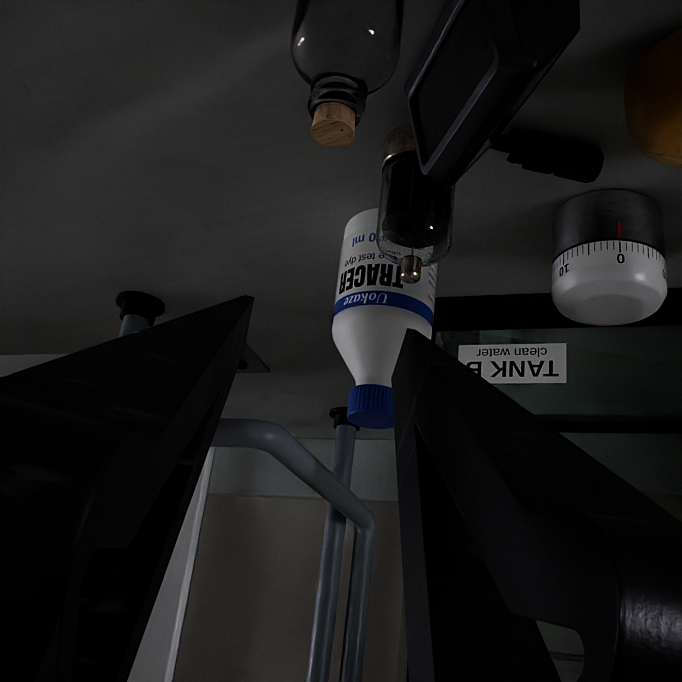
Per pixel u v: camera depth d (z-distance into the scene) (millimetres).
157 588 103
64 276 626
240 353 129
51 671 58
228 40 379
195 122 437
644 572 63
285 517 924
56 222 552
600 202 444
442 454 105
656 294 433
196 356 99
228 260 573
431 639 99
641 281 425
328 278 581
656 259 433
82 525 57
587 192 453
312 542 902
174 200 510
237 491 938
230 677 864
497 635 101
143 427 78
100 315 687
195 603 912
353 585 762
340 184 474
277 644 865
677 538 67
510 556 81
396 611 843
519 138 415
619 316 453
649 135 335
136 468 70
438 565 105
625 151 419
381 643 834
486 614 103
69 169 492
